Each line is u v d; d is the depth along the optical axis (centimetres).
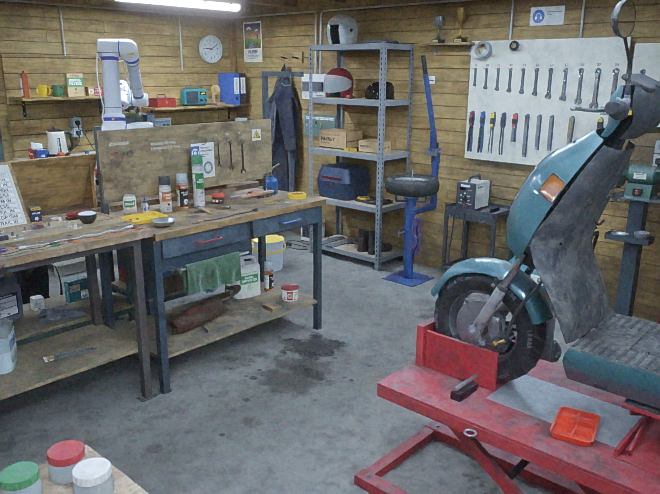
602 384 185.6
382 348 378.3
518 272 216.6
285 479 257.1
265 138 399.7
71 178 331.8
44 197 328.0
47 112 520.4
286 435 288.0
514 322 222.2
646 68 390.4
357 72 548.7
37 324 342.2
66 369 291.4
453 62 484.2
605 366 182.1
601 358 182.9
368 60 538.1
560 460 186.9
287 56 598.6
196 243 318.9
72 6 524.1
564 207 184.1
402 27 508.8
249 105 644.4
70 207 341.1
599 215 202.2
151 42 582.7
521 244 194.0
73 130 533.7
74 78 513.7
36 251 259.2
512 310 216.2
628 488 174.4
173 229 308.0
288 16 590.4
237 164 387.1
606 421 206.6
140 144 335.9
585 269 203.0
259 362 359.4
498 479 217.8
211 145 367.3
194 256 322.2
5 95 497.1
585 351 187.0
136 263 299.1
